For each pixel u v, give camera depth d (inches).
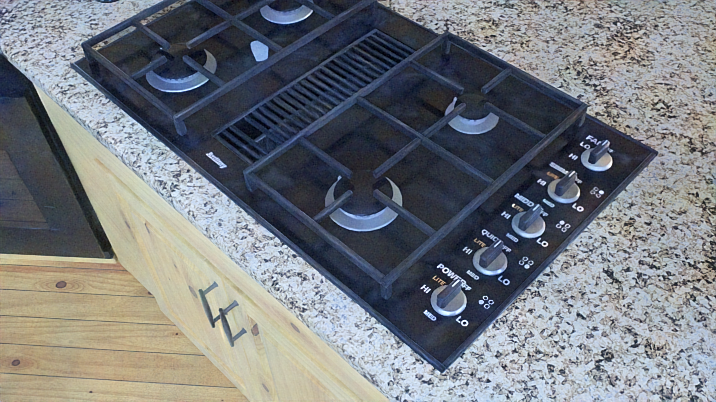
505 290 38.62
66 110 50.99
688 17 54.55
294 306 38.88
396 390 35.39
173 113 46.24
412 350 36.80
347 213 41.87
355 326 37.84
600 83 49.89
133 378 75.96
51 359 77.75
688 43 52.48
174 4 57.94
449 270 39.60
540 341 36.89
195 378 75.73
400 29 54.19
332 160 43.01
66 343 79.00
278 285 39.70
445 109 48.19
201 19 55.91
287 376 52.80
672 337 36.78
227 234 42.18
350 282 39.30
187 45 51.20
